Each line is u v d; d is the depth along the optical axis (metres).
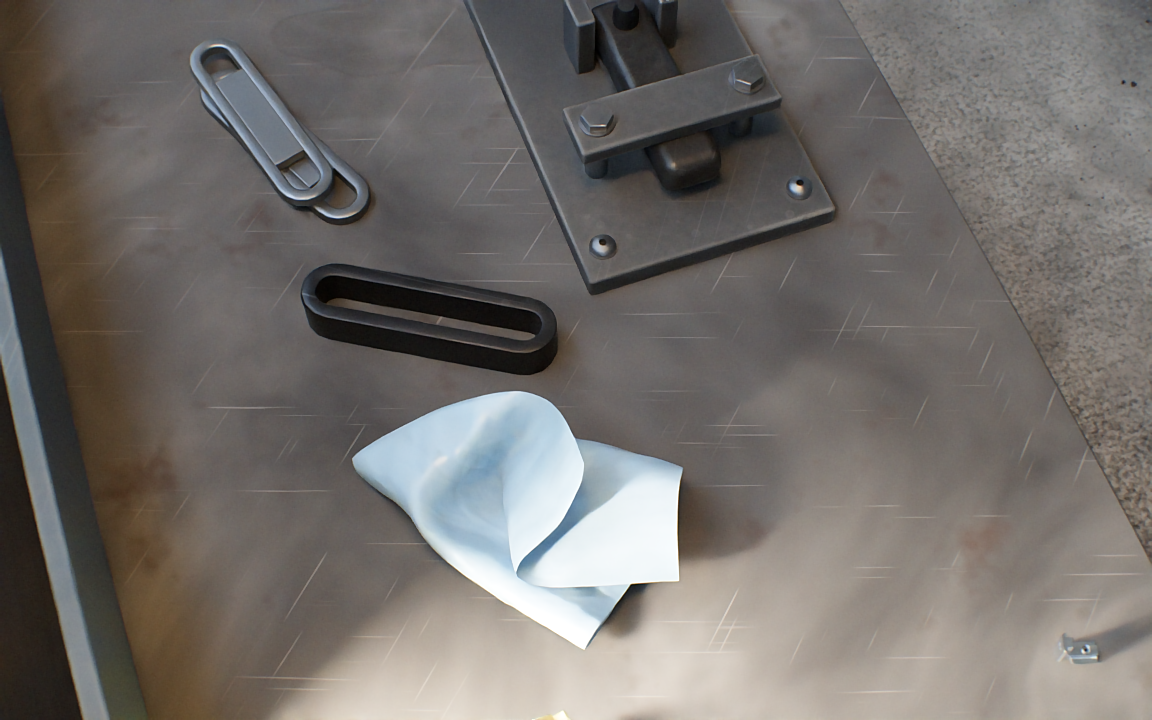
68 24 1.067
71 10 1.072
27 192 1.003
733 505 0.902
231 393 0.936
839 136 1.019
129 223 0.991
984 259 0.977
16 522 1.521
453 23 1.063
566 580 0.856
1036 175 2.104
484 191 1.000
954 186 2.096
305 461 0.916
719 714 0.847
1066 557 0.886
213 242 0.984
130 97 1.037
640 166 0.991
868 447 0.919
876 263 0.975
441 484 0.863
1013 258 2.045
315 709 0.849
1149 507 1.883
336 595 0.879
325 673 0.858
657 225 0.971
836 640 0.865
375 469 0.885
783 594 0.878
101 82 1.043
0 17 1.071
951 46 2.205
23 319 0.846
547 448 0.858
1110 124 2.144
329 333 0.945
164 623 0.871
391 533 0.895
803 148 0.998
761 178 0.987
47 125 1.027
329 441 0.922
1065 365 1.973
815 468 0.913
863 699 0.850
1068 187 2.096
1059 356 1.979
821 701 0.850
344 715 0.847
